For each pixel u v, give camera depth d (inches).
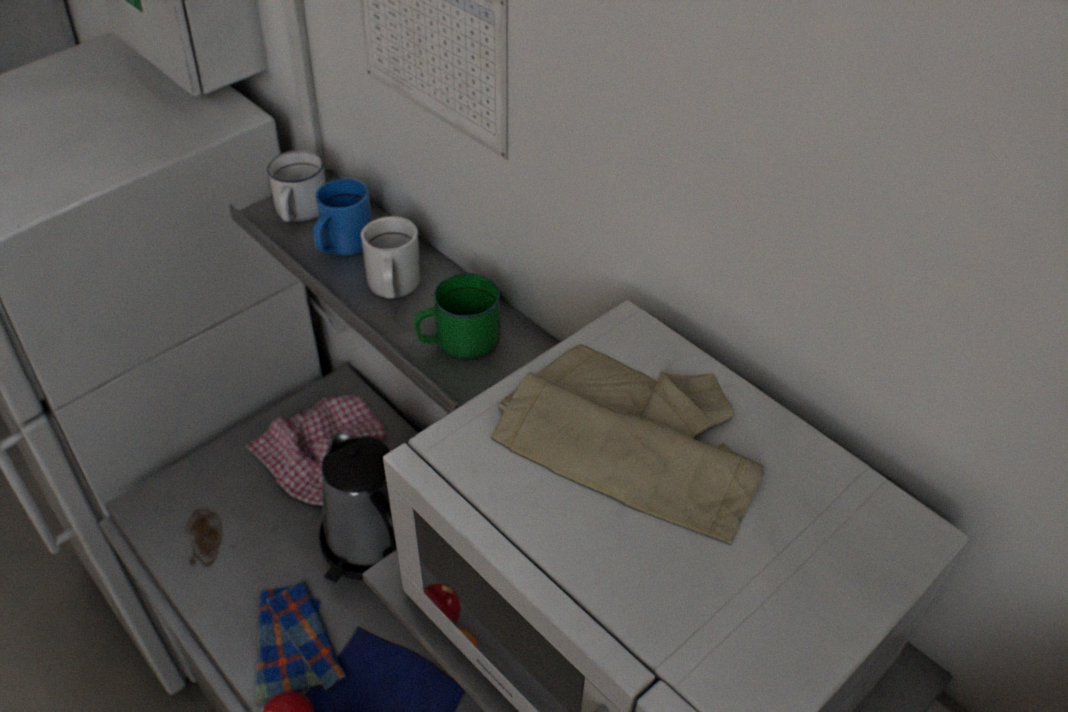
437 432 38.69
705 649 31.82
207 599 63.98
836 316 37.79
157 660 87.00
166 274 65.49
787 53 33.63
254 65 65.87
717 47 35.94
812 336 39.32
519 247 53.08
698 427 38.31
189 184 62.96
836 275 36.81
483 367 52.88
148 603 83.40
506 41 45.27
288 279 73.83
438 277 58.33
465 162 53.17
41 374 62.34
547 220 49.85
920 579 33.74
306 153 62.39
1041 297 30.32
